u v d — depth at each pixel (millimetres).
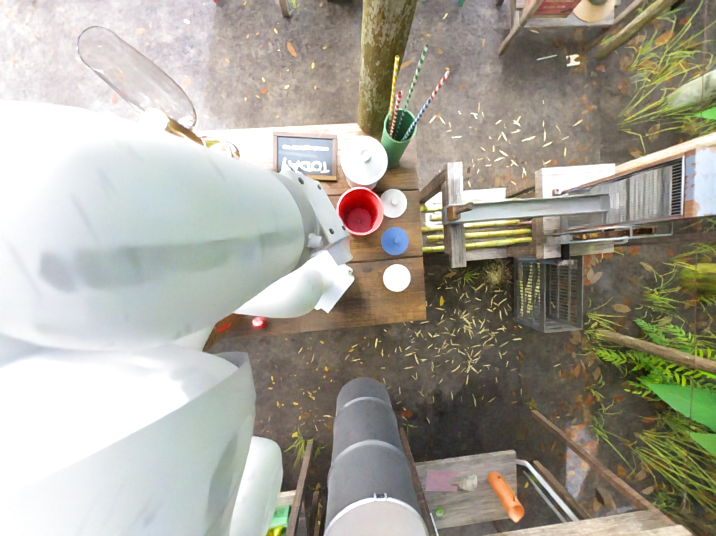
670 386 1239
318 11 1262
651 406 1516
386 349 1436
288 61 1272
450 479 1235
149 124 224
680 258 1423
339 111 1309
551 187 673
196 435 58
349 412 1151
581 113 1398
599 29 1366
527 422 1538
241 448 74
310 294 211
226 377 78
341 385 1436
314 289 218
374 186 455
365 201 429
